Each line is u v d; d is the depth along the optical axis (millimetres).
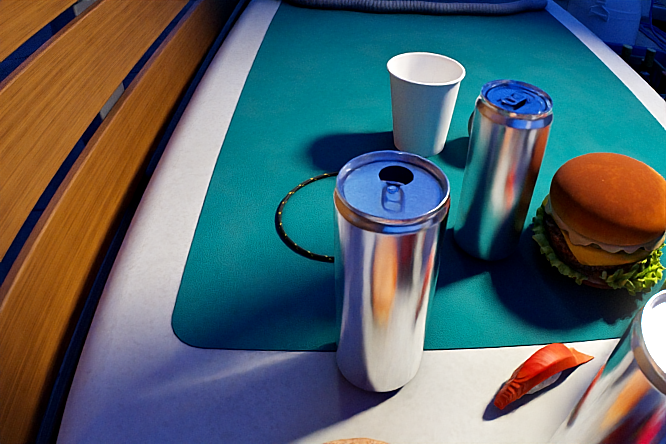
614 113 623
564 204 370
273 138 567
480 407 318
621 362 184
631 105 644
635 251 360
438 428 307
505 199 367
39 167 409
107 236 556
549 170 519
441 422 311
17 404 352
